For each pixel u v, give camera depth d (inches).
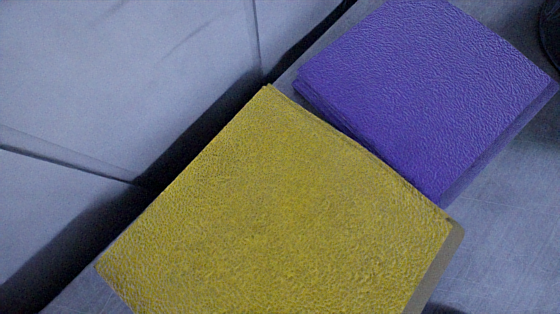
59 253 9.92
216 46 8.99
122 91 7.14
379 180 7.78
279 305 6.82
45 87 5.51
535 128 11.13
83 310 9.18
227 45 9.43
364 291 6.90
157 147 10.31
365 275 7.02
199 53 8.55
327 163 7.95
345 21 12.94
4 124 5.36
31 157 6.34
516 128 9.73
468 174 9.19
